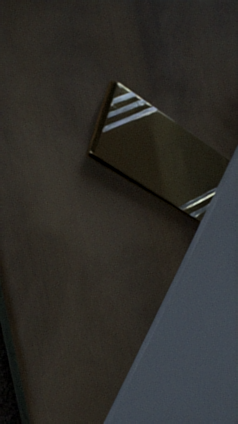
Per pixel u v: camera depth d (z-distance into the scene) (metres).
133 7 0.161
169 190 0.154
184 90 0.163
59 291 0.144
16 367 0.650
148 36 0.162
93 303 0.147
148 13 0.163
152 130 0.154
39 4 0.152
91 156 0.150
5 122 0.145
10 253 0.141
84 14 0.156
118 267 0.150
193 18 0.168
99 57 0.156
